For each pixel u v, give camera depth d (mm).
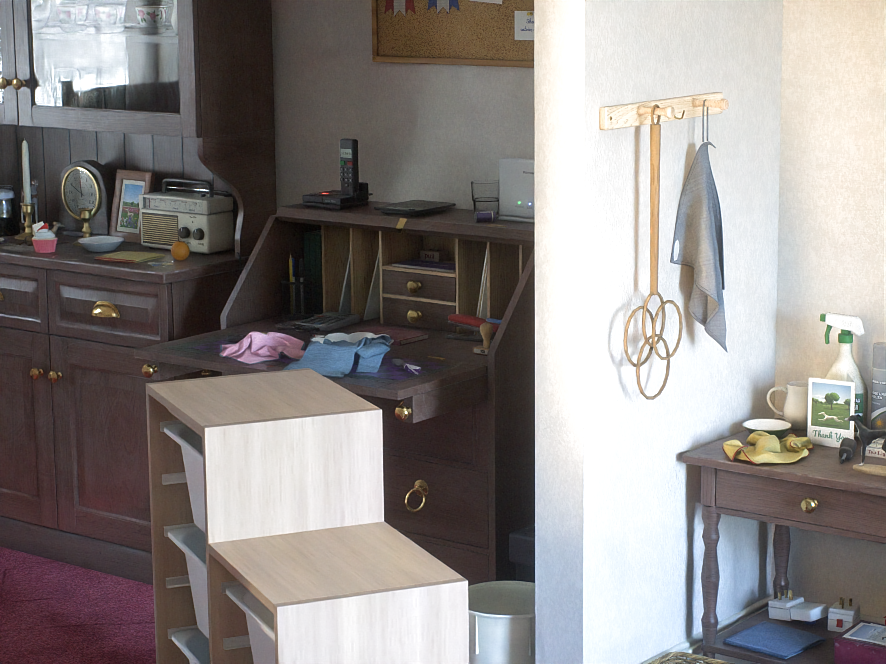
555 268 4134
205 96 5344
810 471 4283
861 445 4494
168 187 5726
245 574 3643
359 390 4501
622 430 4271
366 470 3933
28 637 5120
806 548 4803
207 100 5351
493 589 4612
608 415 4222
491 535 4753
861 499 4225
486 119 5171
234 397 4041
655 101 4204
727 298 4564
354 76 5410
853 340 4645
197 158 5741
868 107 4533
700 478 4554
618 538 4305
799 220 4680
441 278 5063
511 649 4407
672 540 4485
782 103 4660
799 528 4806
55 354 5610
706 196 4320
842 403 4456
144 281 5327
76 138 6027
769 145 4641
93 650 5022
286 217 5249
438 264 5148
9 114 5763
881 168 4537
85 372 5558
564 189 4090
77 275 5507
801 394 4618
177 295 5340
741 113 4525
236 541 3843
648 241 4273
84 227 5776
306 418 3867
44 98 6084
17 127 6176
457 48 5179
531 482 4841
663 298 4346
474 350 4806
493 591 4612
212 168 5393
